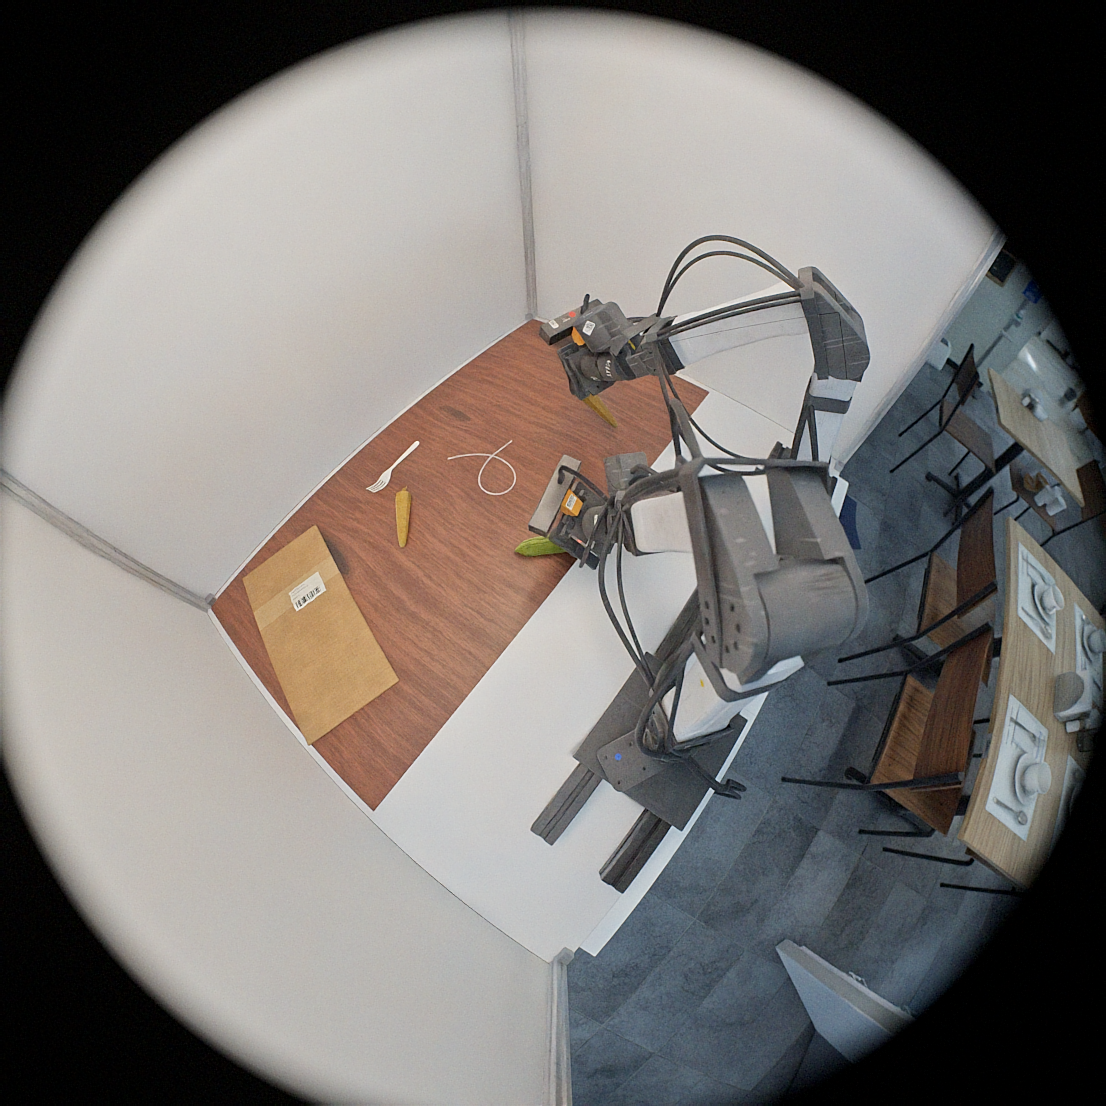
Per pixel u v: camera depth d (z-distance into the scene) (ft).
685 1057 2.760
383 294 2.147
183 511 1.831
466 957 1.165
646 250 2.319
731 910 3.615
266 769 1.418
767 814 4.082
